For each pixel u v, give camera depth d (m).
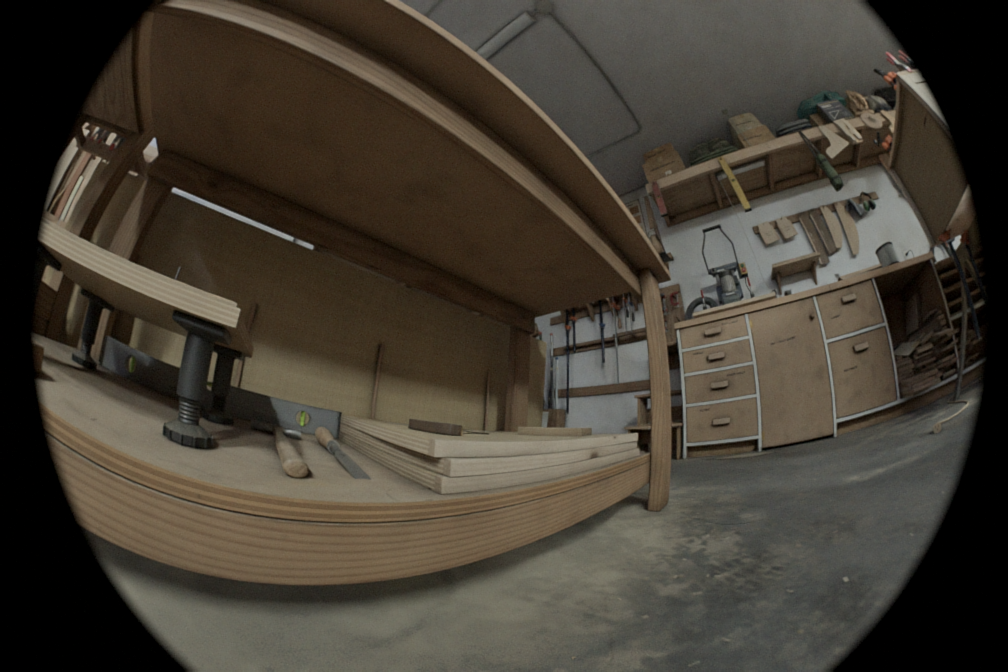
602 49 1.538
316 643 0.094
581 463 0.433
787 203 1.699
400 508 0.202
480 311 0.979
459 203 0.610
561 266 0.842
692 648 0.100
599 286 0.942
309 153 0.434
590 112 2.163
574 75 1.819
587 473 0.414
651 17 1.155
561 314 3.155
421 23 0.236
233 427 0.289
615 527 0.499
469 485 0.276
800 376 1.046
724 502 0.511
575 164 0.488
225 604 0.074
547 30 1.443
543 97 2.068
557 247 0.754
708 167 1.827
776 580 0.141
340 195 0.565
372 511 0.184
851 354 0.813
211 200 0.392
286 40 0.163
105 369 0.138
